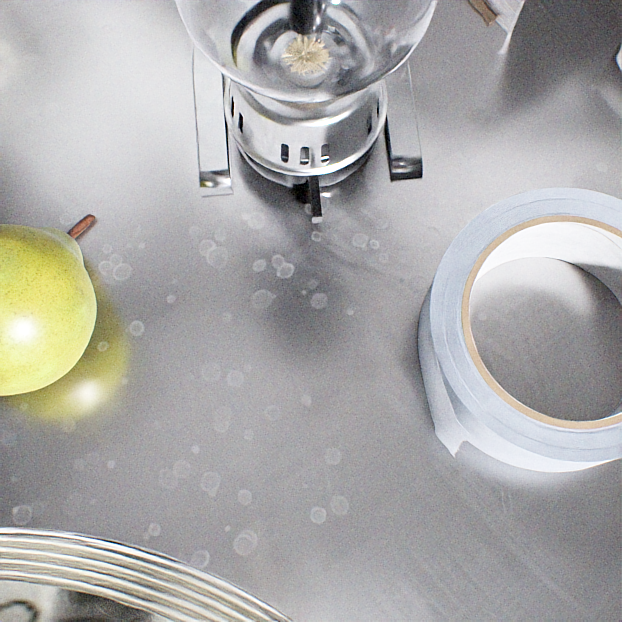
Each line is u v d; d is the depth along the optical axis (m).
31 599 0.058
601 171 0.420
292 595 0.364
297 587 0.365
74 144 0.424
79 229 0.407
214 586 0.062
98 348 0.395
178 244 0.409
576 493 0.377
